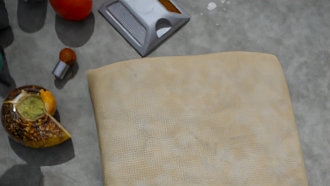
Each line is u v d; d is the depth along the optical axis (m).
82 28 0.415
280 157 0.330
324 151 0.437
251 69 0.344
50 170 0.388
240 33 0.443
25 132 0.356
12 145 0.386
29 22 0.407
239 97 0.331
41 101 0.373
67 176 0.390
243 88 0.334
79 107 0.402
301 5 0.461
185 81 0.329
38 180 0.385
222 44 0.437
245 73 0.340
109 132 0.317
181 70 0.333
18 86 0.396
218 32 0.439
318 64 0.452
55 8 0.383
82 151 0.396
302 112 0.440
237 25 0.444
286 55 0.448
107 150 0.315
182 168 0.310
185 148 0.313
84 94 0.405
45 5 0.413
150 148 0.311
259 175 0.321
